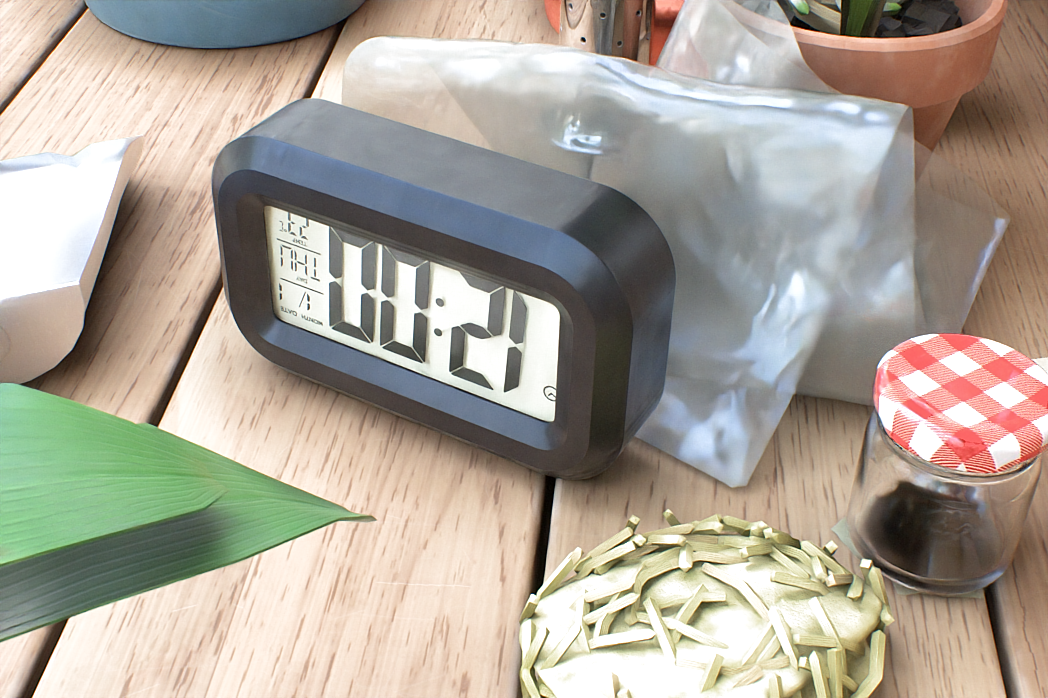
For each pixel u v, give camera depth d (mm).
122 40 627
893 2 469
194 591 370
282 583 373
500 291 376
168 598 368
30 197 516
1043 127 581
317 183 382
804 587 343
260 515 225
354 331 414
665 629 332
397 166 379
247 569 376
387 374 410
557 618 346
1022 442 340
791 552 358
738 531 373
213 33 612
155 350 451
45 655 359
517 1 669
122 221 510
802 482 408
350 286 406
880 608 347
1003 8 457
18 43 622
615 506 398
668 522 374
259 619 363
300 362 424
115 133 561
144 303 471
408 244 375
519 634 348
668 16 580
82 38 628
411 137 392
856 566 382
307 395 434
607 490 403
